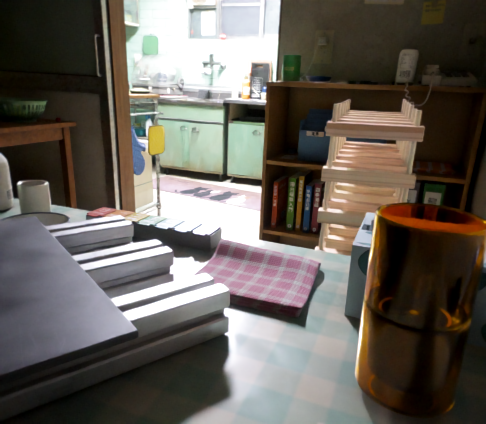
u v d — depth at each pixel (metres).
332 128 0.885
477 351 0.356
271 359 0.331
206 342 0.349
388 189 1.167
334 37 1.800
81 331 0.275
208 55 4.477
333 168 0.912
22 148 2.547
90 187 2.447
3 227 0.452
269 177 1.811
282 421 0.273
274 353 0.339
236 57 4.376
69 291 0.325
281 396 0.294
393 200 1.079
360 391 0.302
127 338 0.275
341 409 0.285
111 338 0.269
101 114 2.268
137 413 0.275
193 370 0.316
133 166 2.609
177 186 4.013
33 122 2.081
